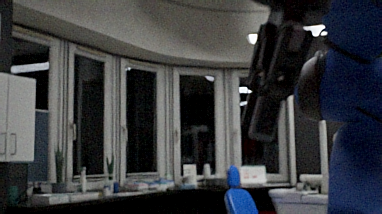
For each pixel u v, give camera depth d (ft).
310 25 17.420
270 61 1.439
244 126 1.629
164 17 18.229
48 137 14.617
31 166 13.914
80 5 14.213
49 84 14.814
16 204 11.812
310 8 1.456
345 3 2.242
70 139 15.378
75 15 13.985
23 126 10.783
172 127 19.647
